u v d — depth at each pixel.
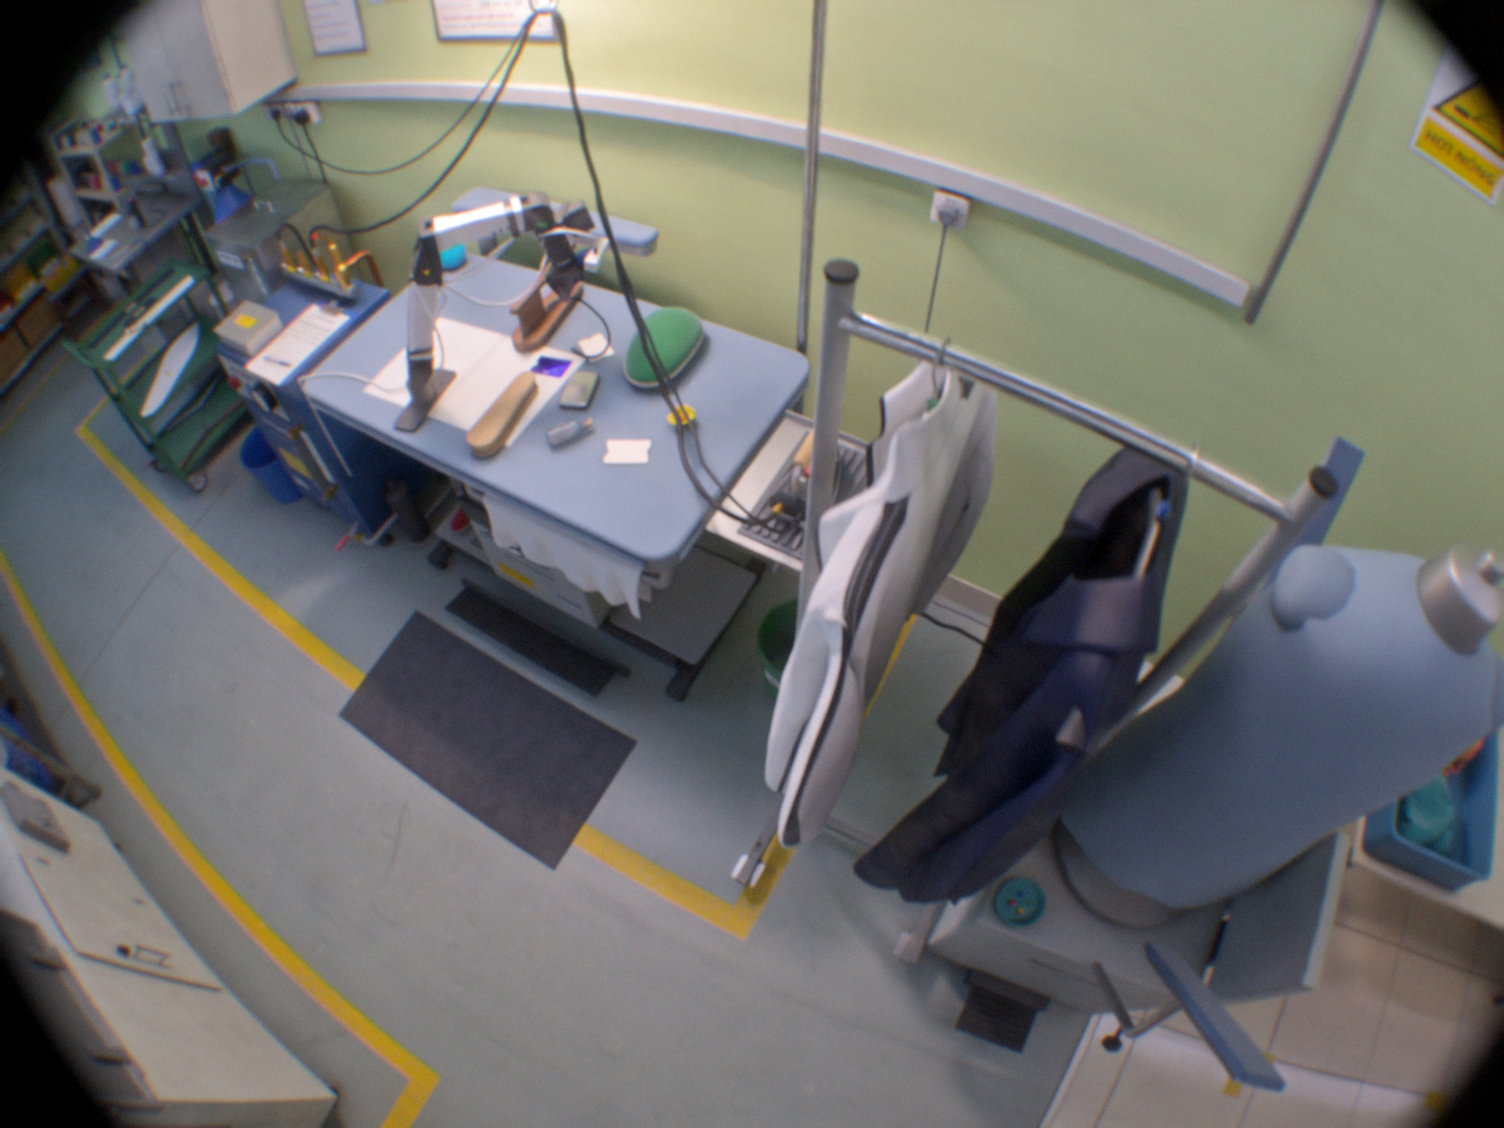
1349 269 1.016
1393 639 0.641
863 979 1.818
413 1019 1.686
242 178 2.439
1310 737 0.753
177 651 2.255
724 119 1.426
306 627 2.336
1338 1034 1.588
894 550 0.710
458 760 2.110
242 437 2.834
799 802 0.829
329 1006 1.669
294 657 2.272
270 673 2.234
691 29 1.298
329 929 1.799
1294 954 0.982
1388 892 1.829
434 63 1.609
